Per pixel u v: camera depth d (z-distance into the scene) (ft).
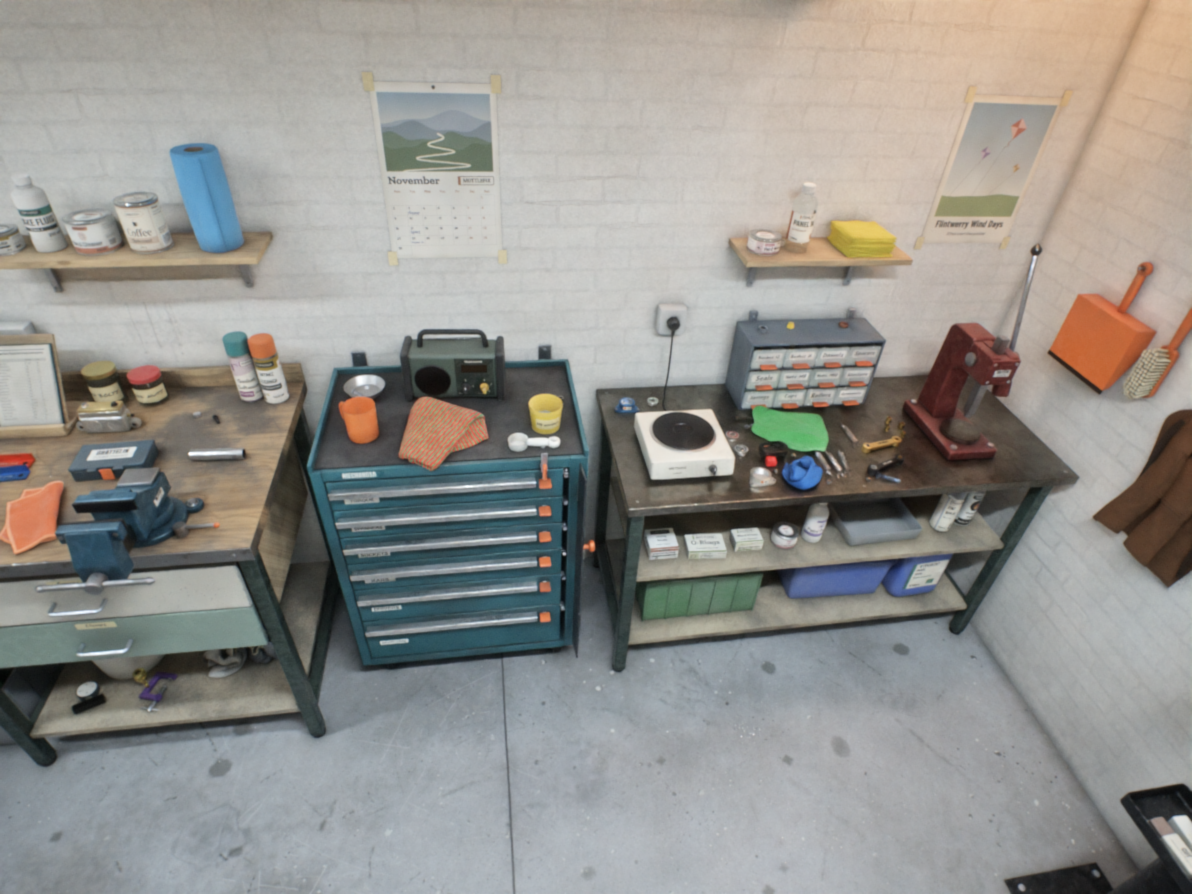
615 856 6.236
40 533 4.947
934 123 6.165
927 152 6.326
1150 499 5.838
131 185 5.461
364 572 6.278
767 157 6.128
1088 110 6.305
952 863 6.328
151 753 6.733
